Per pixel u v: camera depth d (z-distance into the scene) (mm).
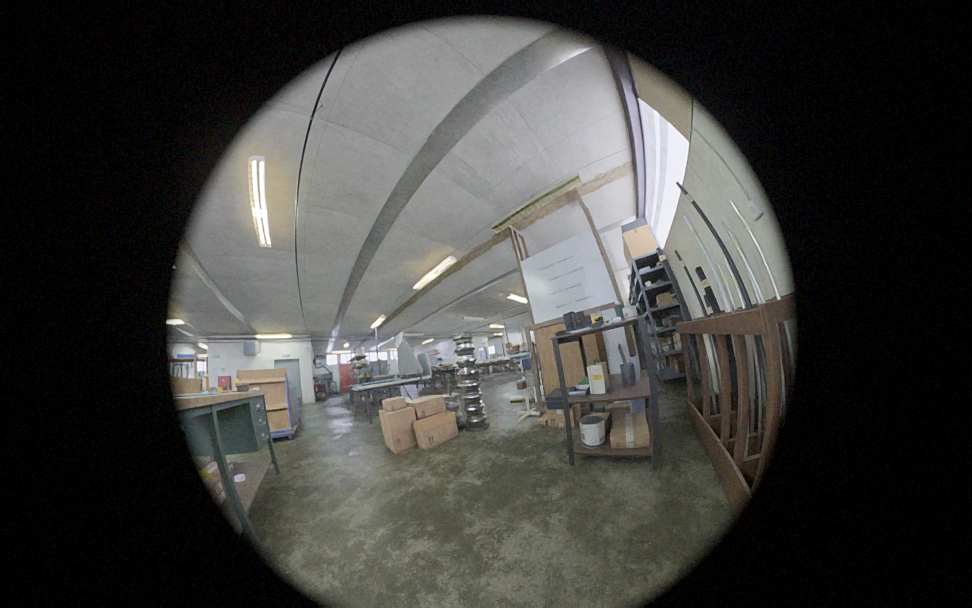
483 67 720
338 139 1047
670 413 1237
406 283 4649
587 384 1375
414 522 748
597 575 299
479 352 15450
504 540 595
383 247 3027
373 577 353
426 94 906
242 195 915
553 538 548
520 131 1415
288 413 2074
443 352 14765
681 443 802
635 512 515
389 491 1043
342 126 940
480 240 3444
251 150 572
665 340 2309
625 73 504
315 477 1089
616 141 1387
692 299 1488
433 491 1055
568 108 1090
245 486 488
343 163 1327
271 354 5457
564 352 2283
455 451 1688
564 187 2043
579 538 505
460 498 964
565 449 1339
